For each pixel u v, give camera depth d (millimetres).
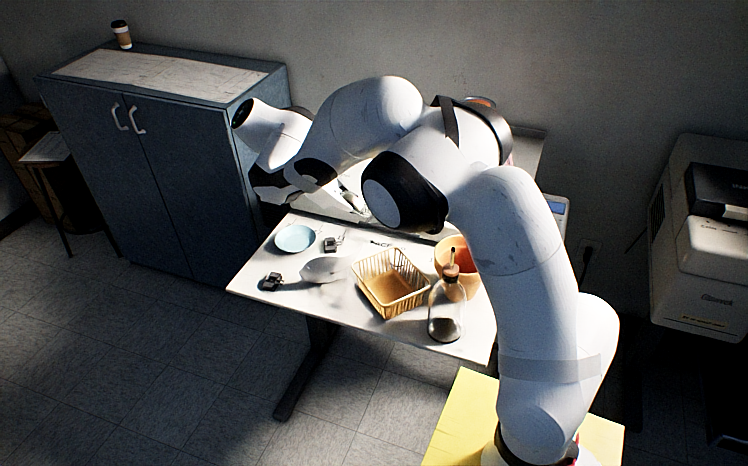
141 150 2007
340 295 1259
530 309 587
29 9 2335
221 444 1920
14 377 2156
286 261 1355
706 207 1305
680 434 1929
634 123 1697
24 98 2777
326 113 699
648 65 1568
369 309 1223
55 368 2188
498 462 843
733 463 1843
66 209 2776
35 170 2389
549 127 1813
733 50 1463
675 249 1378
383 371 2157
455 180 579
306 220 1486
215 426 1975
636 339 1967
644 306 2186
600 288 2208
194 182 2019
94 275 2618
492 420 982
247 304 2454
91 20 2246
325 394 2077
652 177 1797
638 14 1489
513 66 1717
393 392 2080
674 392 2065
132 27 2190
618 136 1745
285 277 1309
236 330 2334
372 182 582
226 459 1876
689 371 1945
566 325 595
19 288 2553
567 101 1729
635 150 1756
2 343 2293
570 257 2157
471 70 1778
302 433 1949
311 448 1904
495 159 630
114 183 2221
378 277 1295
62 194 2731
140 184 2157
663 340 2263
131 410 2032
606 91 1662
